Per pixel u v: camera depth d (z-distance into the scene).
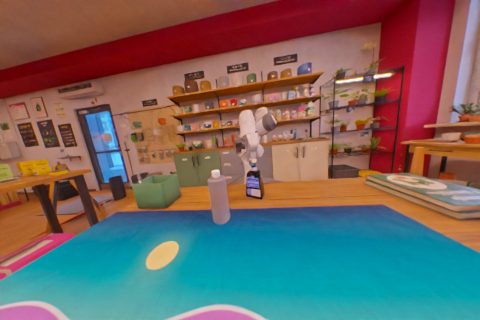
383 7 1.452
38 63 1.929
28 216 1.863
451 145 1.001
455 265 0.199
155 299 0.198
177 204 0.504
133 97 2.263
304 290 0.191
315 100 1.799
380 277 0.196
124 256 0.284
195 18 1.553
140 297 0.203
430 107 1.455
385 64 1.669
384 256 0.226
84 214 1.764
